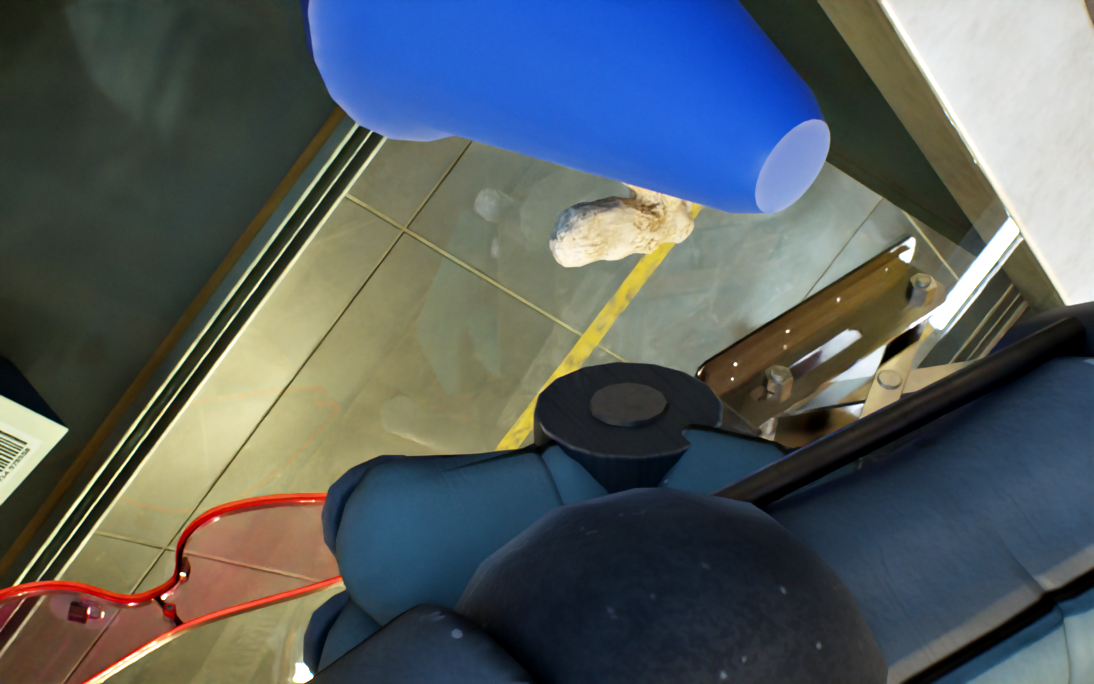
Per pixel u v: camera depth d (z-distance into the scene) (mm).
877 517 84
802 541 82
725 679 72
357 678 75
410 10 267
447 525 124
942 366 489
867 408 471
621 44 251
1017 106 507
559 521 82
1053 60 505
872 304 497
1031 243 588
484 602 79
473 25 261
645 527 78
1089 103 546
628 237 369
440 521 124
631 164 258
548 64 256
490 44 261
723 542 77
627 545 77
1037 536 85
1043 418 89
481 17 260
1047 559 84
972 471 87
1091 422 88
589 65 253
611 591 75
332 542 133
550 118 262
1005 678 80
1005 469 87
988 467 87
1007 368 93
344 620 140
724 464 127
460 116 277
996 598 82
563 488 128
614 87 252
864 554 82
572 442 130
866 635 78
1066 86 524
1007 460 87
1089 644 83
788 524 84
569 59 254
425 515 124
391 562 123
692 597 74
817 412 537
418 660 74
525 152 280
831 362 476
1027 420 89
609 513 80
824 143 253
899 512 84
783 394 466
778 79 247
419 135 310
